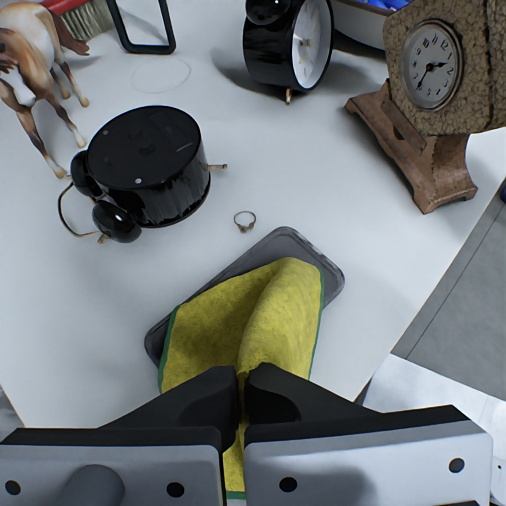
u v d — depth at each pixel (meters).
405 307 0.243
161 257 0.274
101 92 0.388
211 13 0.470
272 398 0.095
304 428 0.056
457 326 1.110
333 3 0.342
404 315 0.240
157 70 0.403
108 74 0.406
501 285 1.171
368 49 0.406
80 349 0.239
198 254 0.273
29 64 0.242
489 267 1.209
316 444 0.050
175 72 0.398
